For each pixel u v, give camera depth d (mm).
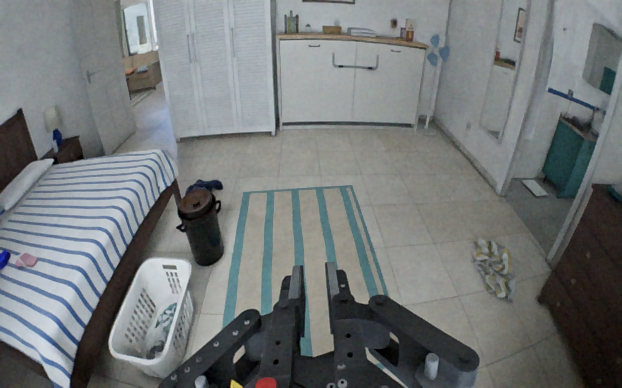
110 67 2808
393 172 2651
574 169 2101
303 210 2167
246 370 111
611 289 772
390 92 3200
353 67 3004
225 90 2895
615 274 754
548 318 1290
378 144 3130
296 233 1965
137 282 1252
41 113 1782
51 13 1666
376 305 114
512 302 1437
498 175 2388
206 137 3264
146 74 5274
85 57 2276
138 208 1467
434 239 1923
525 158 2540
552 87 2077
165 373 1059
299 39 2870
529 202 2302
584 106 2168
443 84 3447
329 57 2953
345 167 2700
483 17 2337
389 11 3057
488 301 1470
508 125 2177
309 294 1568
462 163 2868
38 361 647
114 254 1197
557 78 2019
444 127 3510
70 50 2120
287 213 2135
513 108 2076
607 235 832
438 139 3347
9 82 1263
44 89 1784
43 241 1025
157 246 1811
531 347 1173
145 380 1082
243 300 1517
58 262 938
